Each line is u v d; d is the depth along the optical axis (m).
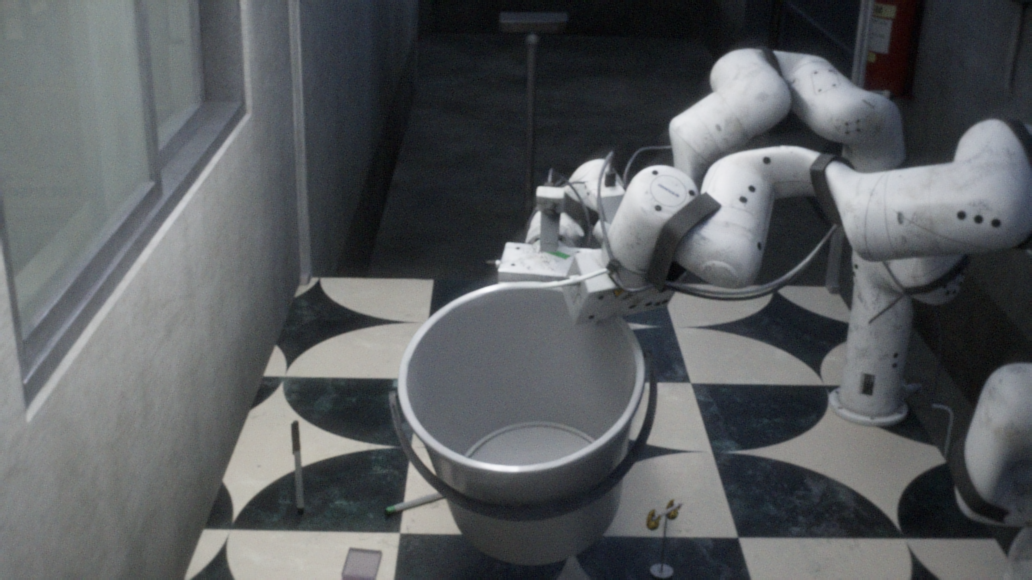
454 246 4.776
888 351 1.909
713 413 1.974
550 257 1.622
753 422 1.949
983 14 3.598
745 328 2.282
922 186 1.107
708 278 1.231
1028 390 1.177
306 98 2.977
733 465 1.825
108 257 1.517
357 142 4.106
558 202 1.607
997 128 1.127
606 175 1.369
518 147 6.057
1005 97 3.435
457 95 7.002
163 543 1.729
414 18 6.808
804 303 2.398
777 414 1.975
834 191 1.168
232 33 2.226
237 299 2.213
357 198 4.139
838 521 1.692
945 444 2.023
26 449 1.207
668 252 1.221
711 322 2.304
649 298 1.382
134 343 1.574
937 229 1.098
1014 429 1.179
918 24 4.152
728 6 7.630
